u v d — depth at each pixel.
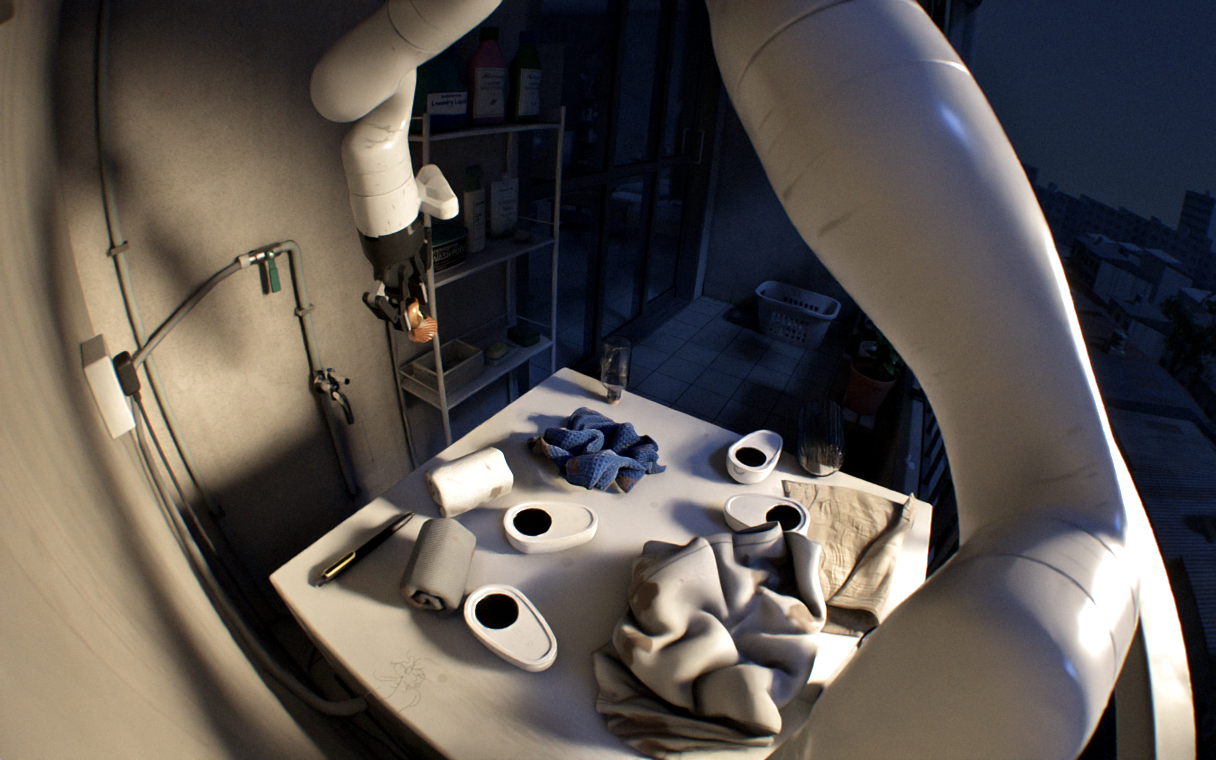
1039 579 0.102
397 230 0.477
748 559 0.446
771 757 0.228
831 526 0.554
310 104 0.829
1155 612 0.148
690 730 0.307
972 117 0.115
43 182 0.206
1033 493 0.141
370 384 1.263
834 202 0.142
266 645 0.916
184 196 0.651
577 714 0.344
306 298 0.974
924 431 1.142
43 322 0.145
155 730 0.060
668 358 2.631
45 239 0.196
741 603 0.407
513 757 0.302
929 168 0.120
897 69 0.118
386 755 0.837
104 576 0.099
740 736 0.295
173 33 0.482
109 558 0.117
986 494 0.160
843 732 0.146
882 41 0.119
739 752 0.319
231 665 0.253
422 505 0.530
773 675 0.322
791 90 0.139
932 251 0.131
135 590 0.131
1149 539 0.198
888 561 0.482
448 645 0.385
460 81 1.035
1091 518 0.118
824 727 0.159
